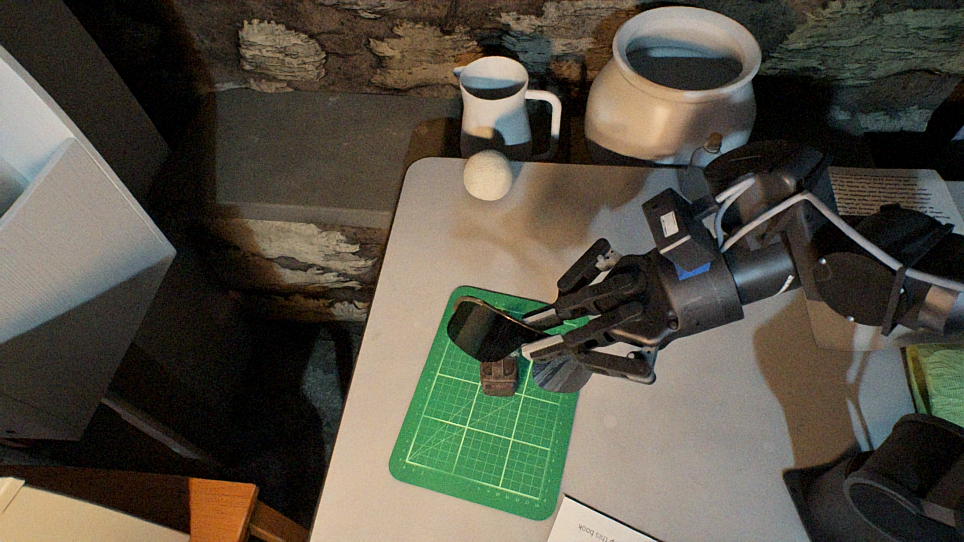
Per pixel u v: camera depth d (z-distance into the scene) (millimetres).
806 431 593
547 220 761
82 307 645
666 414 608
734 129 814
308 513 1290
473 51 1067
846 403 608
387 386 638
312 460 1356
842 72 1022
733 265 416
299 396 1446
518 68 905
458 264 727
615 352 650
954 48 978
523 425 604
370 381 642
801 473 566
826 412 603
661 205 374
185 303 1212
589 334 456
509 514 559
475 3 1004
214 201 1046
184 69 1197
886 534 451
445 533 552
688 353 647
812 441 587
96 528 468
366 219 1037
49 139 623
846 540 505
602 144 874
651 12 861
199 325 1268
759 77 1057
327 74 1170
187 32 1116
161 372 1080
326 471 590
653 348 437
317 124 1150
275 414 1422
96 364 674
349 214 1030
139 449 941
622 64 794
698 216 373
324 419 1410
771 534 541
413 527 556
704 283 413
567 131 1113
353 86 1189
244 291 1344
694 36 891
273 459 1360
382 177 1063
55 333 613
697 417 605
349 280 1258
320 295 1325
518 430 602
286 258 1206
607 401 619
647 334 437
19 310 571
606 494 566
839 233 389
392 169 1074
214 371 1340
